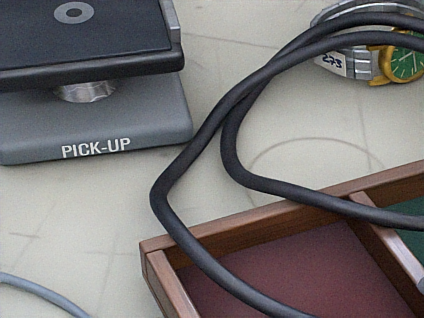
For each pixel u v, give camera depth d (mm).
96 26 498
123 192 509
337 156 524
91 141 513
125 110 524
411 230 455
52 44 489
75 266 477
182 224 450
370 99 554
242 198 505
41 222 496
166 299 436
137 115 521
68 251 483
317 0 617
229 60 579
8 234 491
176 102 527
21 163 517
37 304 462
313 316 420
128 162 524
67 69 481
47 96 532
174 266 463
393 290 455
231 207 501
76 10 507
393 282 455
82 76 484
